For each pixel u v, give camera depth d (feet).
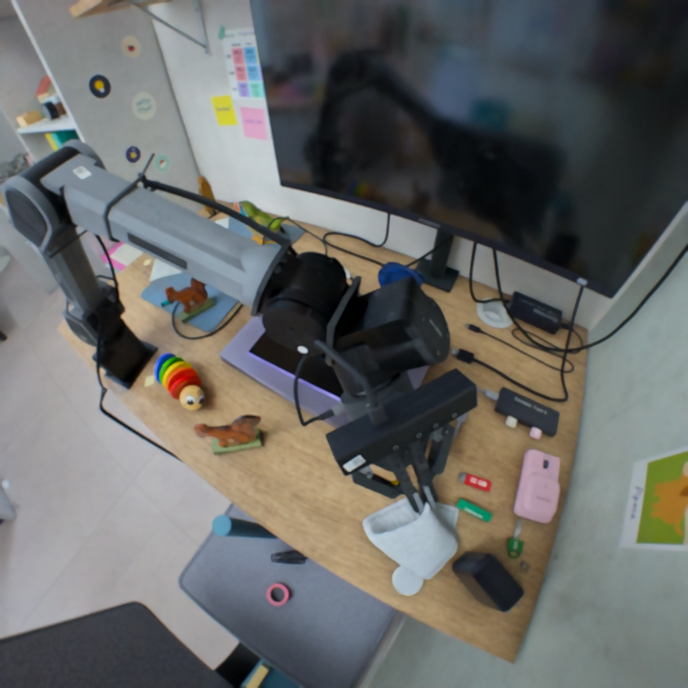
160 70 1.904
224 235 0.792
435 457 1.124
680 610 0.444
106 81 1.619
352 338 0.847
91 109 1.638
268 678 2.158
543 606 0.929
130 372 1.683
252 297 0.791
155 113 2.074
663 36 0.456
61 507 3.200
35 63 2.161
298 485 1.329
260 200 2.649
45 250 0.831
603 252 0.964
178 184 2.623
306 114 1.215
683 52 0.452
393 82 0.943
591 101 0.665
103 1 0.980
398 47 0.837
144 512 3.265
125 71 1.691
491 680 0.892
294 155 1.425
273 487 1.324
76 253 1.023
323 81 1.059
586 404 1.478
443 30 0.732
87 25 1.318
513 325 1.828
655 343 1.033
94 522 3.129
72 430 3.905
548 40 0.613
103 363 1.485
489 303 1.945
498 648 0.867
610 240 0.918
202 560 1.822
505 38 0.667
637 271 1.354
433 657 1.460
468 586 0.963
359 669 1.418
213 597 1.663
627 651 0.501
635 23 0.472
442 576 1.065
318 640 1.507
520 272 1.836
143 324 1.942
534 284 1.834
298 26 0.913
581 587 0.805
